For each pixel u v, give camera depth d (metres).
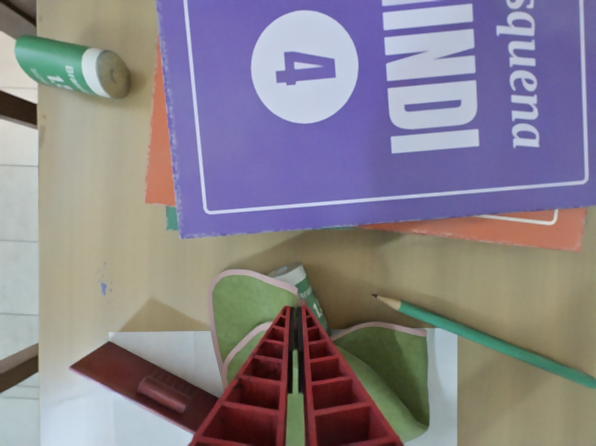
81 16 0.153
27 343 0.950
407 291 0.156
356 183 0.119
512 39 0.115
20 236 0.933
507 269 0.154
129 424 0.164
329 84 0.117
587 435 0.158
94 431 0.165
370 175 0.119
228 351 0.158
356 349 0.151
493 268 0.155
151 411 0.133
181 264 0.159
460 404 0.159
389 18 0.115
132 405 0.163
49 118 0.157
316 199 0.120
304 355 0.083
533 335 0.156
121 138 0.156
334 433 0.062
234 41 0.117
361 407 0.062
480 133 0.117
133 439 0.164
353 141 0.118
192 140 0.120
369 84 0.117
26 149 0.918
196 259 0.159
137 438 0.164
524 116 0.116
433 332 0.156
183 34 0.118
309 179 0.119
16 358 0.373
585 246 0.153
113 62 0.138
